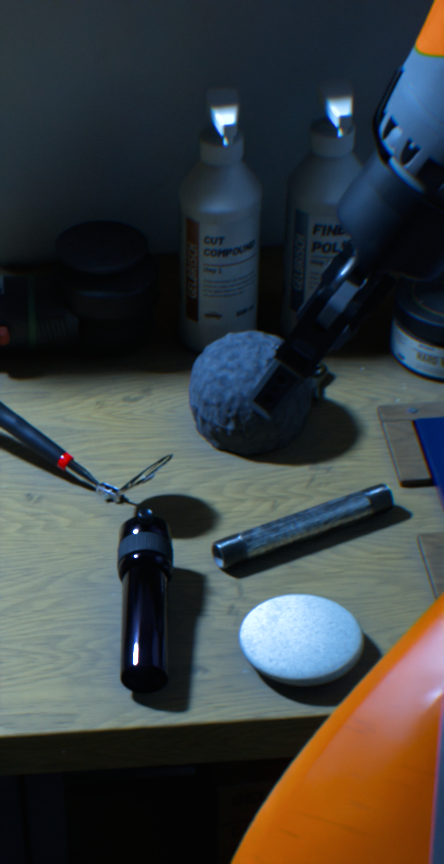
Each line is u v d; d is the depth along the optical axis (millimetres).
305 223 1376
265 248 1566
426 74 970
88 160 1505
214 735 1157
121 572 1219
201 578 1252
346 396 1398
